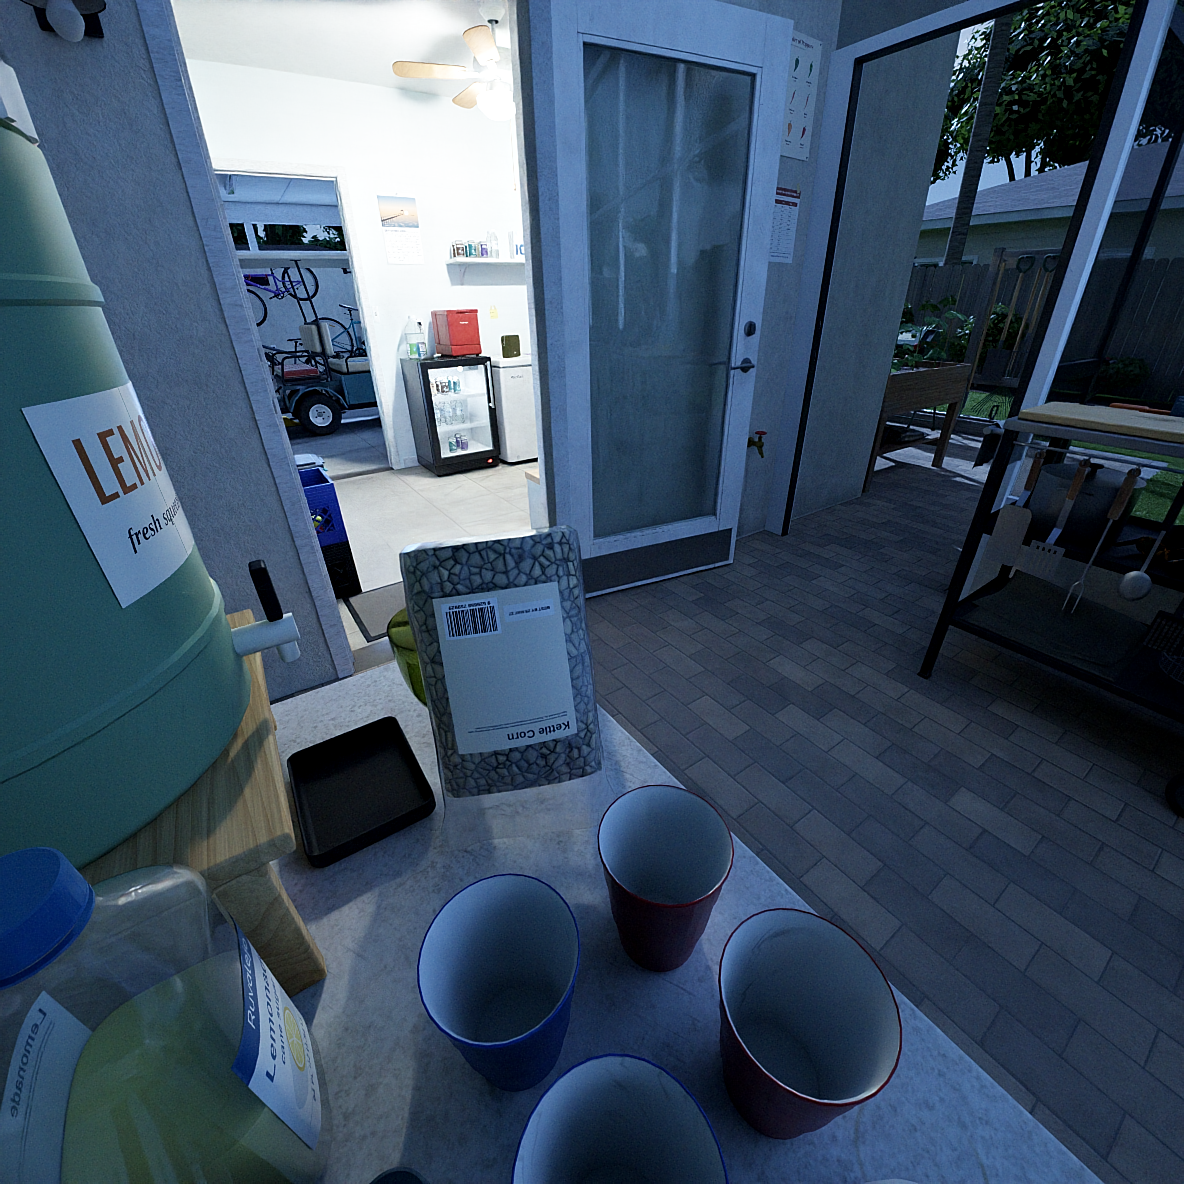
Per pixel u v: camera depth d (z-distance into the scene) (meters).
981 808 1.334
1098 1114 0.797
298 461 2.906
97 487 0.267
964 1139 0.292
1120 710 1.634
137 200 1.137
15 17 0.929
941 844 1.249
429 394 3.795
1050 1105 0.812
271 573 1.626
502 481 4.018
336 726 0.622
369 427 6.109
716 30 1.562
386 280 3.821
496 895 0.333
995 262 4.496
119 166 1.099
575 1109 0.252
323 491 2.189
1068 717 1.616
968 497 3.484
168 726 0.314
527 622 0.419
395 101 3.414
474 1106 0.315
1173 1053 0.858
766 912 0.305
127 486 0.288
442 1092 0.321
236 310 1.314
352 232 3.575
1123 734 1.541
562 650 0.431
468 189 3.878
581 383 1.897
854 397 3.040
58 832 0.268
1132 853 1.200
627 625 2.164
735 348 2.097
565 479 0.806
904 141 2.443
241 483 1.484
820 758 1.505
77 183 1.073
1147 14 1.321
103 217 1.117
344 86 3.235
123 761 0.289
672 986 0.373
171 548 0.323
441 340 3.964
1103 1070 0.847
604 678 1.859
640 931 0.343
